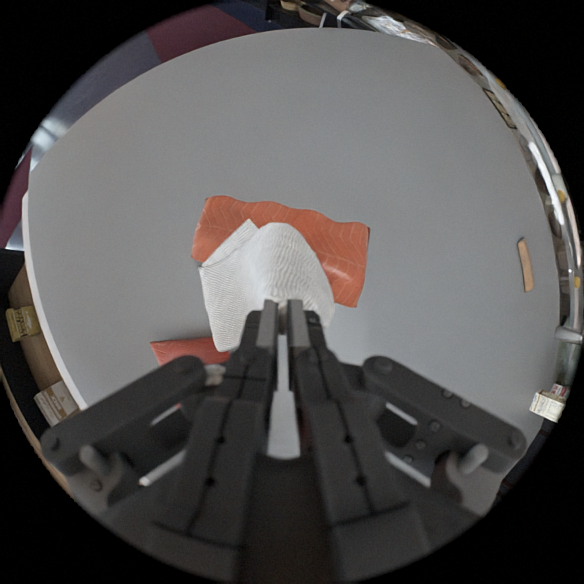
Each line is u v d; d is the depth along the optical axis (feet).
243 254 0.757
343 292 0.830
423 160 0.926
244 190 0.836
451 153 0.952
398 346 0.940
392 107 0.897
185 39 3.055
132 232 0.787
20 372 1.423
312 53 0.828
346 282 0.804
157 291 0.813
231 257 0.769
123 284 0.792
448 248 0.957
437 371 0.981
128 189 0.772
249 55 0.789
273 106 0.828
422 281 0.942
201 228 0.768
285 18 2.917
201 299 0.836
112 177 0.755
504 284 1.039
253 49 0.787
